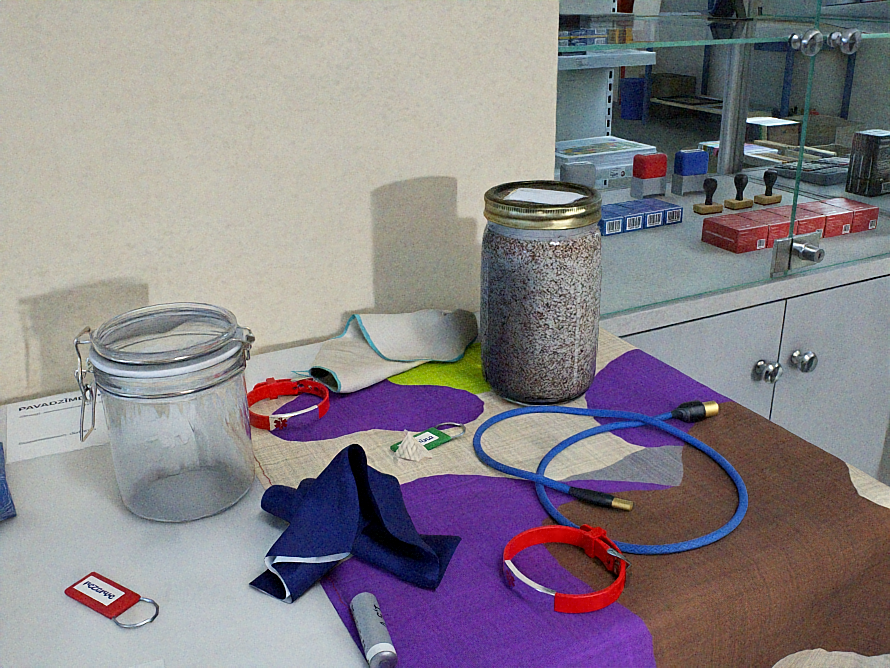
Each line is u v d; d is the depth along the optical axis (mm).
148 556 528
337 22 758
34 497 590
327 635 463
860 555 531
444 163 851
